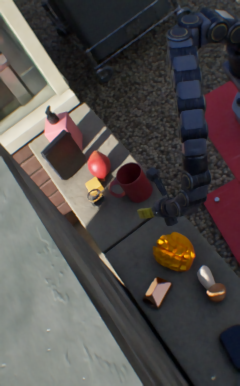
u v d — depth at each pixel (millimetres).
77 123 2131
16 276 788
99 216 1864
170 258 1634
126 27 2764
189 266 1632
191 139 1304
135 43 2979
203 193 1376
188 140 1304
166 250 1655
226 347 1468
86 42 2741
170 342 1552
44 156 1886
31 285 768
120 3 2671
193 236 1699
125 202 1856
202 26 1389
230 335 1479
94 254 1586
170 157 2498
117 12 2692
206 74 2681
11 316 763
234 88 1797
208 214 2276
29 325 742
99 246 1803
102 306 958
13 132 2201
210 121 1762
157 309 1617
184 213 1423
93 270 1244
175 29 1370
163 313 1604
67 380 680
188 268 1636
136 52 2939
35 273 773
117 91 2837
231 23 1416
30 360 718
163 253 1640
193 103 1290
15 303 769
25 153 2259
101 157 1903
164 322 1589
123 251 1761
